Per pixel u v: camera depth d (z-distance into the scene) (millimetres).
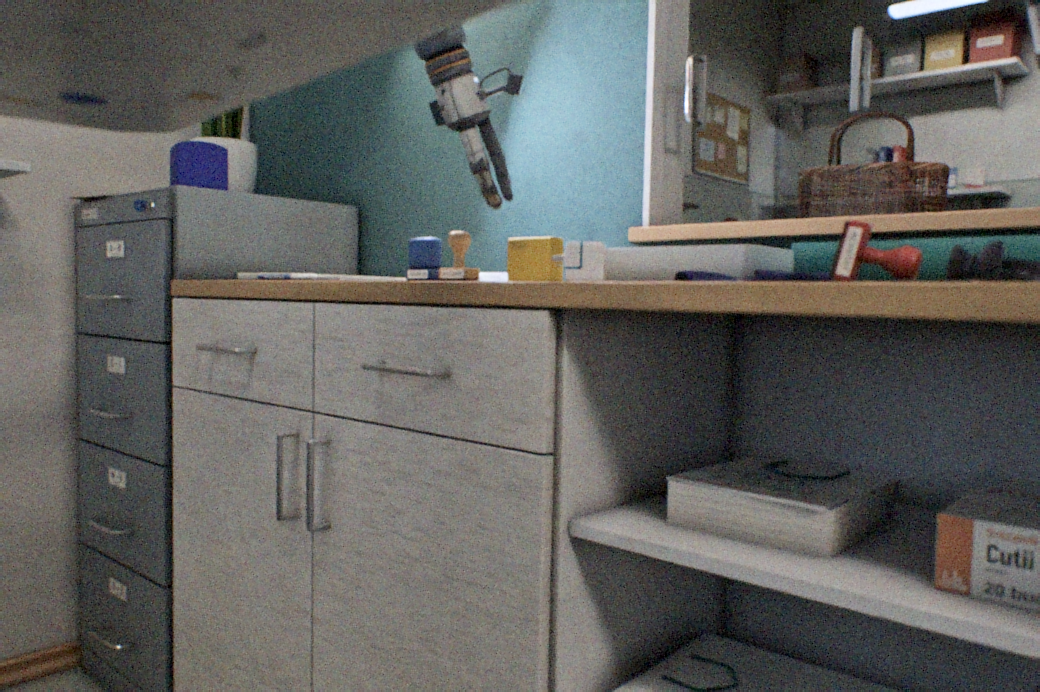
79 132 1866
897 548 882
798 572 796
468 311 1017
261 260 1691
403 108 1765
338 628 1218
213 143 1687
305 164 2012
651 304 838
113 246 1704
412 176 1752
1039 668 1001
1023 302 620
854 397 1138
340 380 1197
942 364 1063
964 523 742
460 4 371
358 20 396
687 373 1153
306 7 379
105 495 1775
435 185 1705
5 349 1779
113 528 1752
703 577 1222
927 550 877
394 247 1799
